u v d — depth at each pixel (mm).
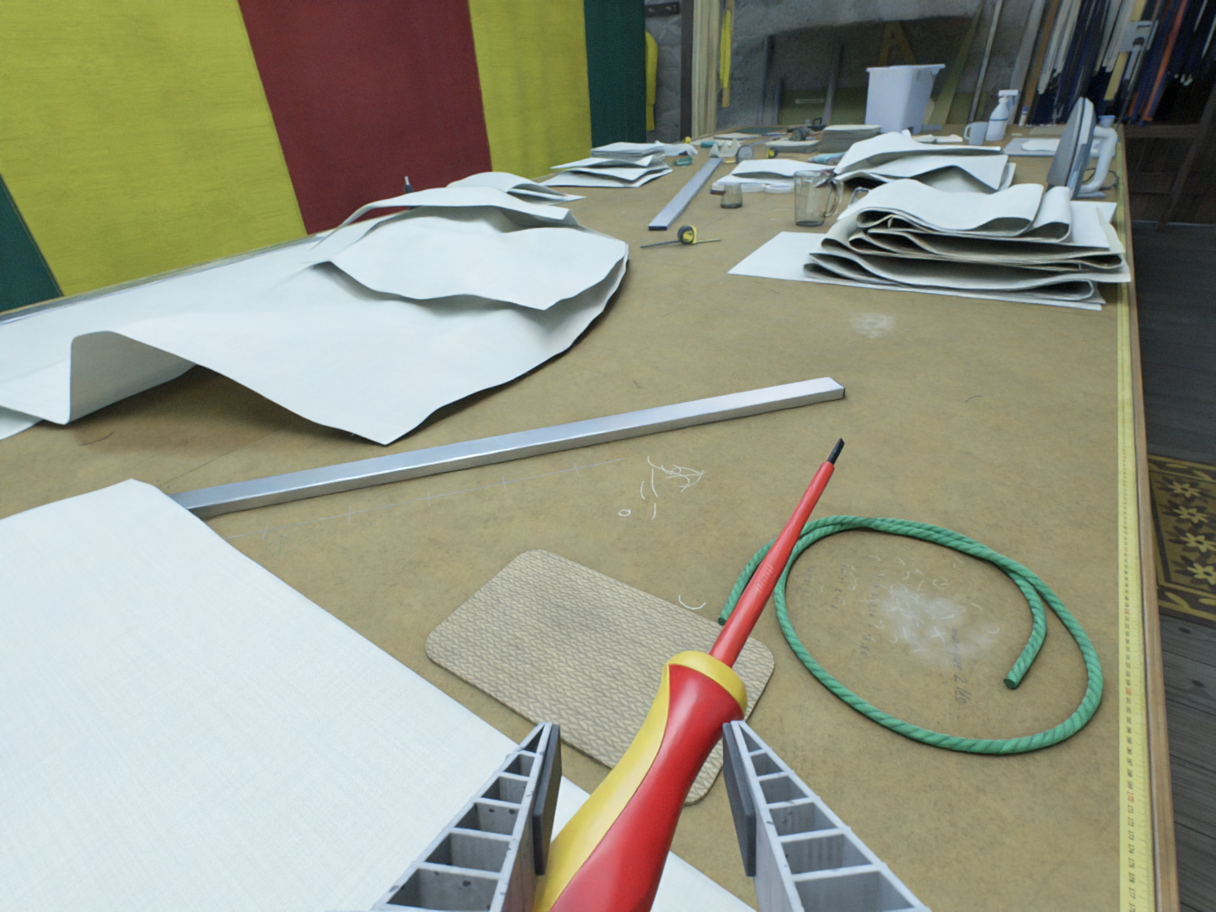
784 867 102
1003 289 1267
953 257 1288
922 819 423
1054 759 453
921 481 749
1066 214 1225
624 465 815
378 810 447
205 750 495
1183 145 4533
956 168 2226
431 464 811
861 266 1443
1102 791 432
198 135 2657
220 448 911
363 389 939
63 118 2312
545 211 1601
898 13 4908
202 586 658
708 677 154
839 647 548
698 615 582
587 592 616
